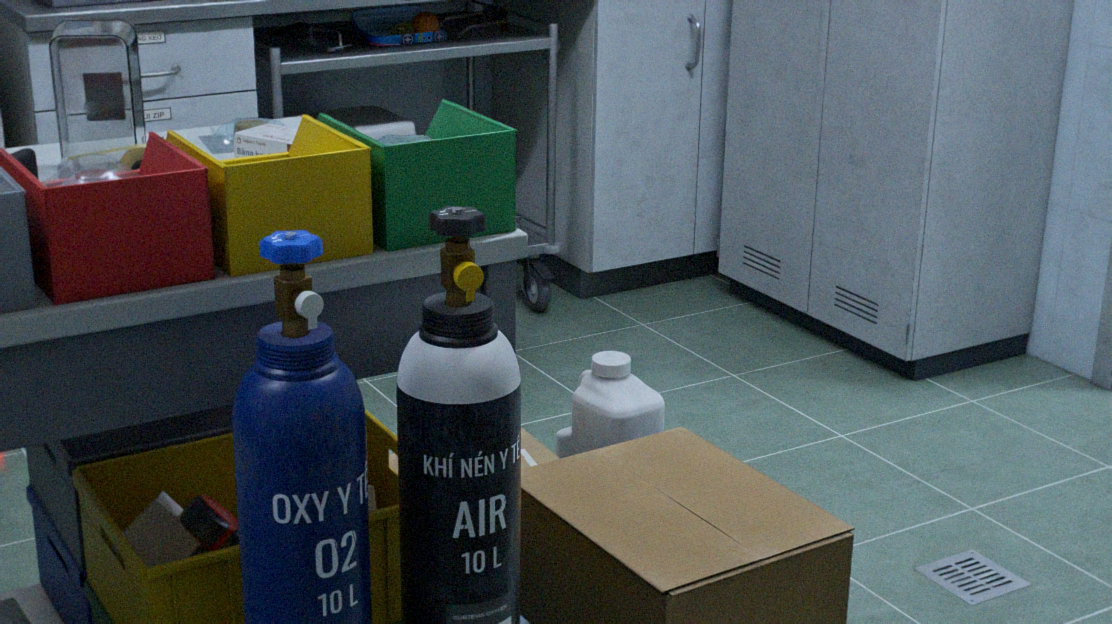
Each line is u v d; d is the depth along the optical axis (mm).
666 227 4298
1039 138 3727
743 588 2150
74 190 1578
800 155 3941
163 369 1700
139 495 2075
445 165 1791
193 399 1730
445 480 1700
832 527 2245
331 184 1724
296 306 1567
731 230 4250
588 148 4120
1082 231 3739
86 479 2029
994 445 3436
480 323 1679
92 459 2049
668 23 4094
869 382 3764
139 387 1692
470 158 1805
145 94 3435
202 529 1925
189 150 1745
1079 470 3324
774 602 2194
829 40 3774
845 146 3787
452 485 1701
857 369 3841
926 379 3786
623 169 4162
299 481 1592
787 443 3430
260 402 1581
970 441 3454
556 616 2339
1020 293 3864
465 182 1812
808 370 3831
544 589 2356
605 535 2214
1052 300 3855
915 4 3504
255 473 1601
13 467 3273
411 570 1765
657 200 4253
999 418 3574
